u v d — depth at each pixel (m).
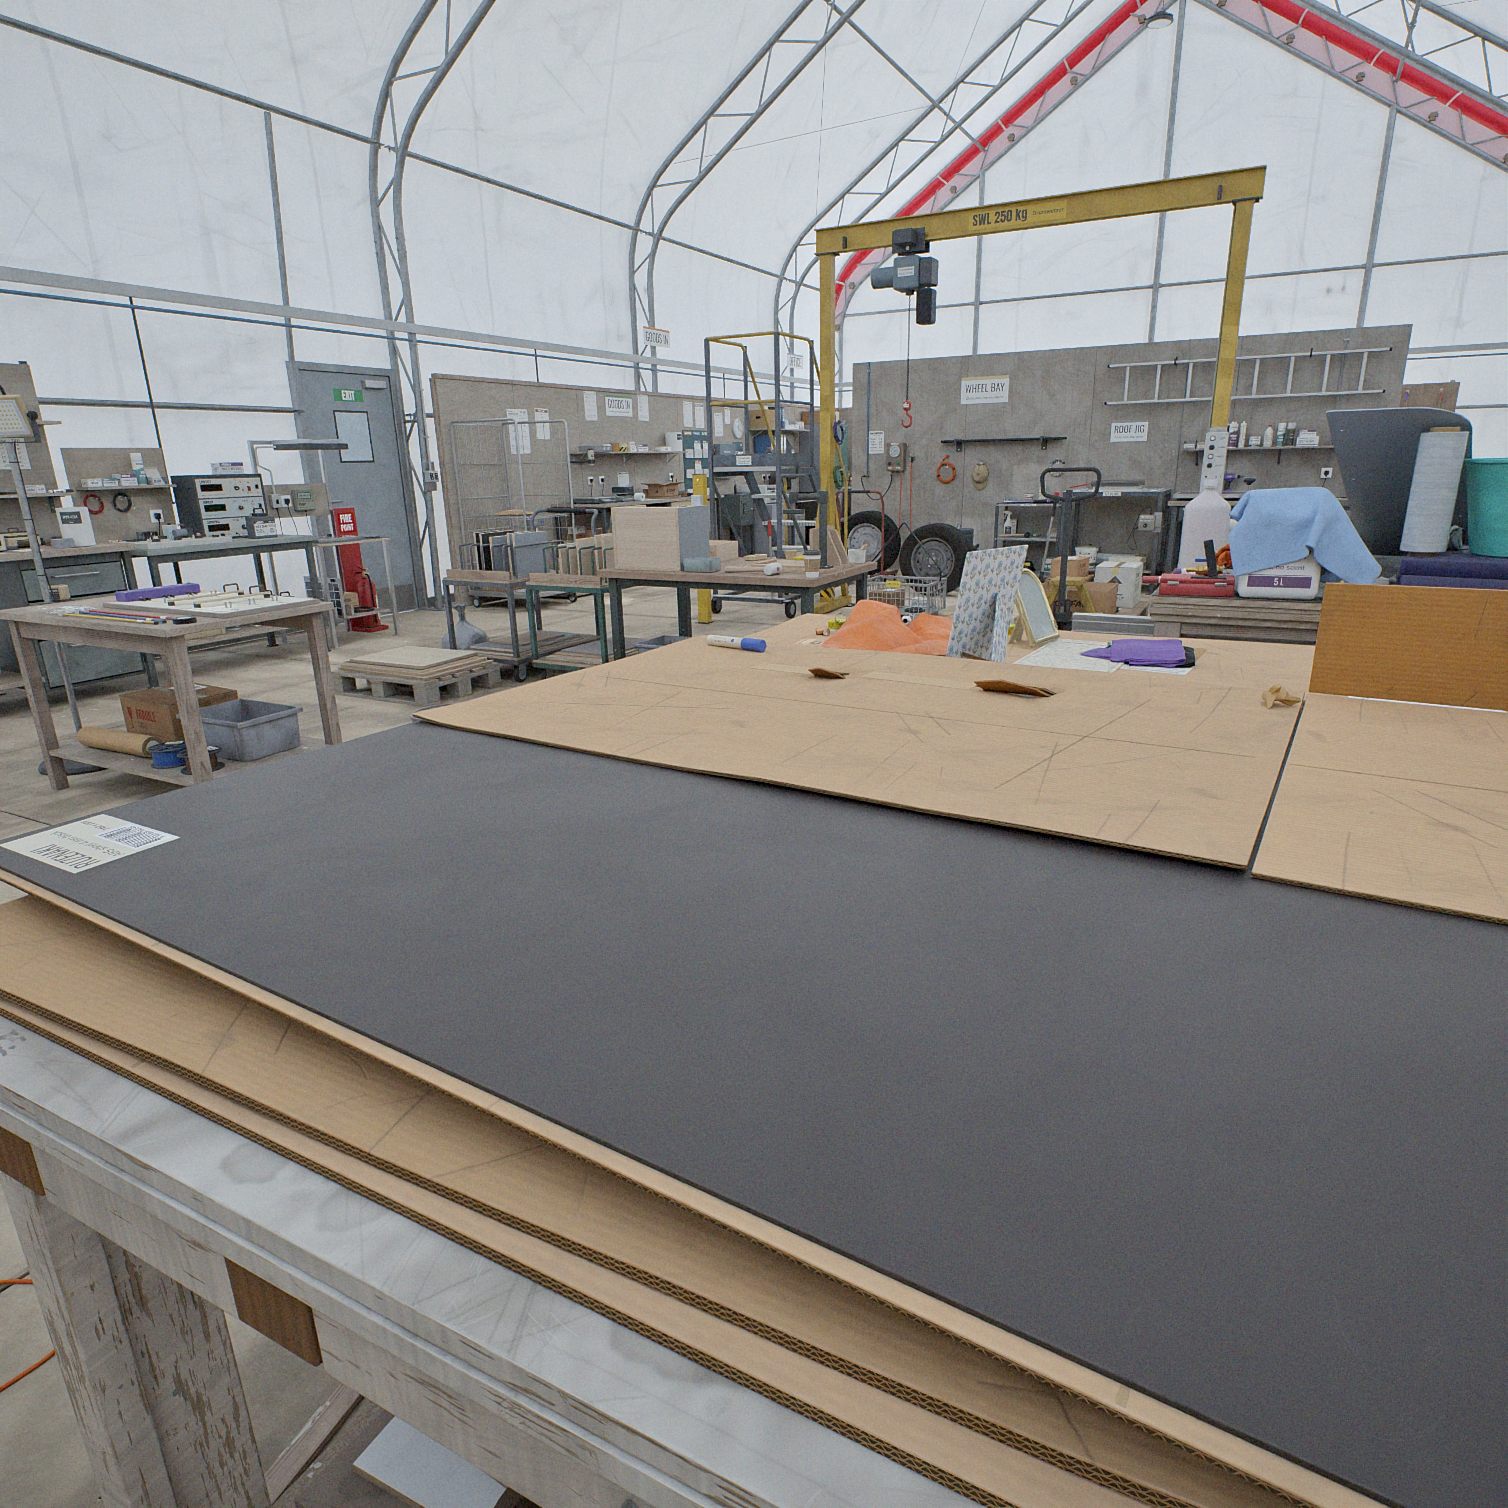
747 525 13.246
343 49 7.292
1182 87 12.832
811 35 10.085
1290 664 1.859
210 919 0.798
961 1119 0.538
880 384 10.415
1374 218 12.201
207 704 4.104
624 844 0.936
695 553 5.027
